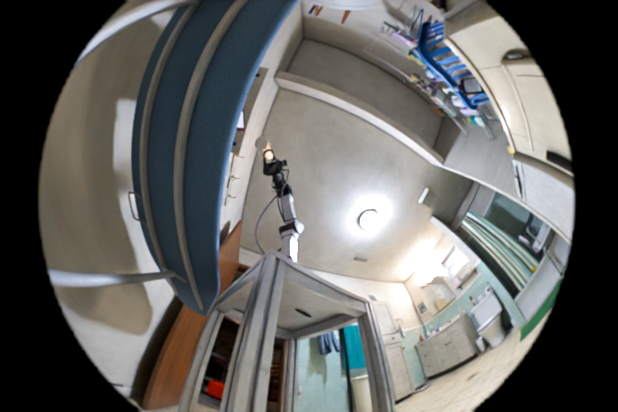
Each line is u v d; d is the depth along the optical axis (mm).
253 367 98
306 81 1174
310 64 1322
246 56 164
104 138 123
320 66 1331
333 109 1555
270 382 1361
